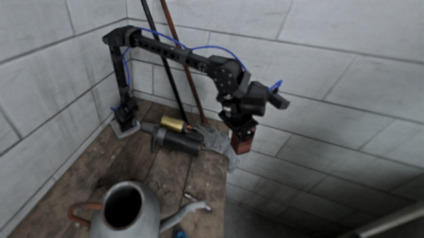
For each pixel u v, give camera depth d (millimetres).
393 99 690
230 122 486
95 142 856
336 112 795
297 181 1122
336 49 667
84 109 754
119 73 718
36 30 483
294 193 1195
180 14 799
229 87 406
